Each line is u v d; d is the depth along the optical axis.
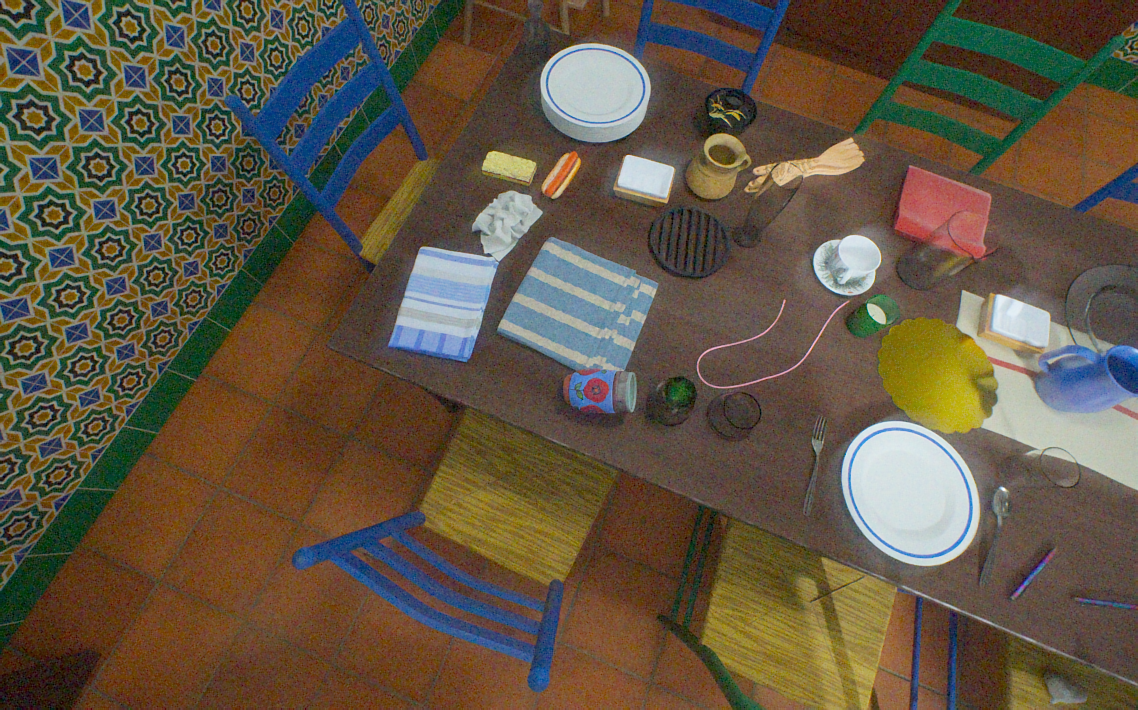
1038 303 1.052
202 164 1.384
